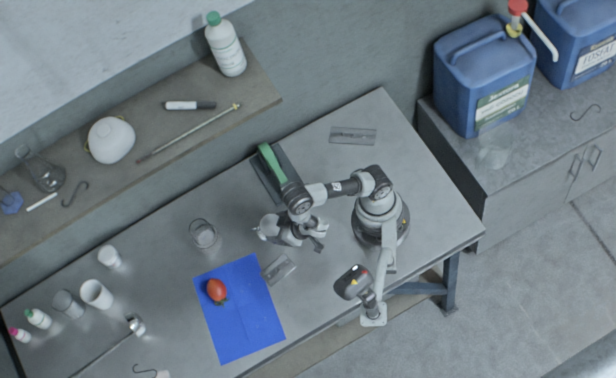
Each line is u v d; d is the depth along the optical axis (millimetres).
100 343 2009
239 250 2088
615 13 2174
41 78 1423
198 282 2060
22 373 2122
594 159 2681
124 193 1975
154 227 2112
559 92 2468
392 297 2737
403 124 2204
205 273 2068
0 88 1373
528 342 2913
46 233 1547
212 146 2037
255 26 1692
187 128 1619
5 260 1530
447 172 2625
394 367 2887
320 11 1779
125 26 1444
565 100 2459
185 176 2088
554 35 2244
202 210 2126
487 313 2948
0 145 1512
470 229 2102
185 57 1645
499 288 2978
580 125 2429
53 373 1984
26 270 1989
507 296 2968
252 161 2151
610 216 3070
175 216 2121
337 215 2117
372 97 2233
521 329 2929
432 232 2100
